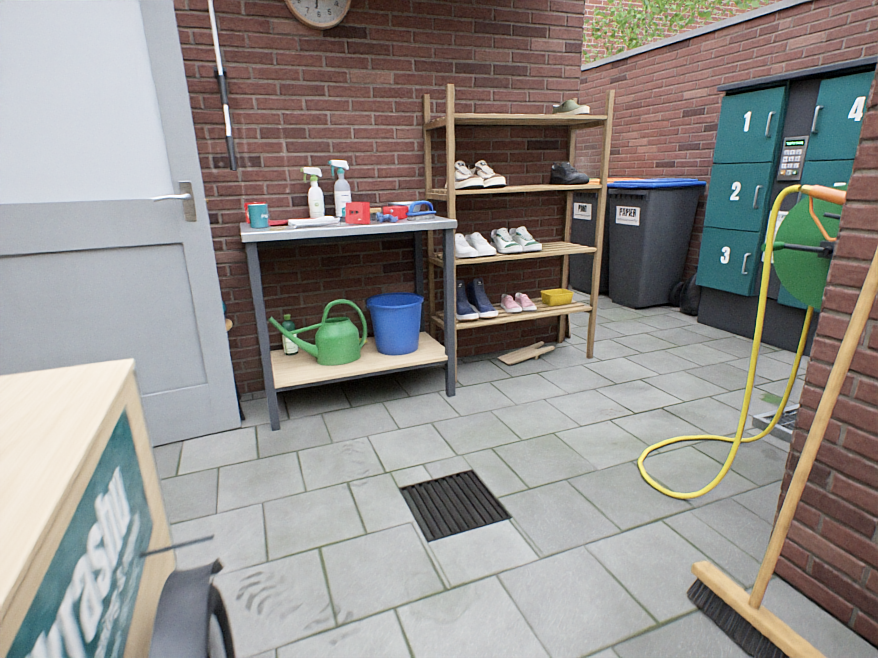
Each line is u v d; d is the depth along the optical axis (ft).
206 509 5.628
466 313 8.629
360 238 8.429
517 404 7.935
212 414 7.162
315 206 7.810
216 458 6.636
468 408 7.837
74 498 1.998
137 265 6.305
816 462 4.090
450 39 8.195
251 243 6.482
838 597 4.070
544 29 8.718
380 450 6.714
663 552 4.831
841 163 8.405
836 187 4.903
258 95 7.440
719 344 10.316
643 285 12.595
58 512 1.838
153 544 3.108
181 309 6.660
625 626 4.069
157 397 6.777
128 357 6.535
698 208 12.861
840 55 9.559
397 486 5.955
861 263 3.611
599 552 4.850
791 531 4.355
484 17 8.296
